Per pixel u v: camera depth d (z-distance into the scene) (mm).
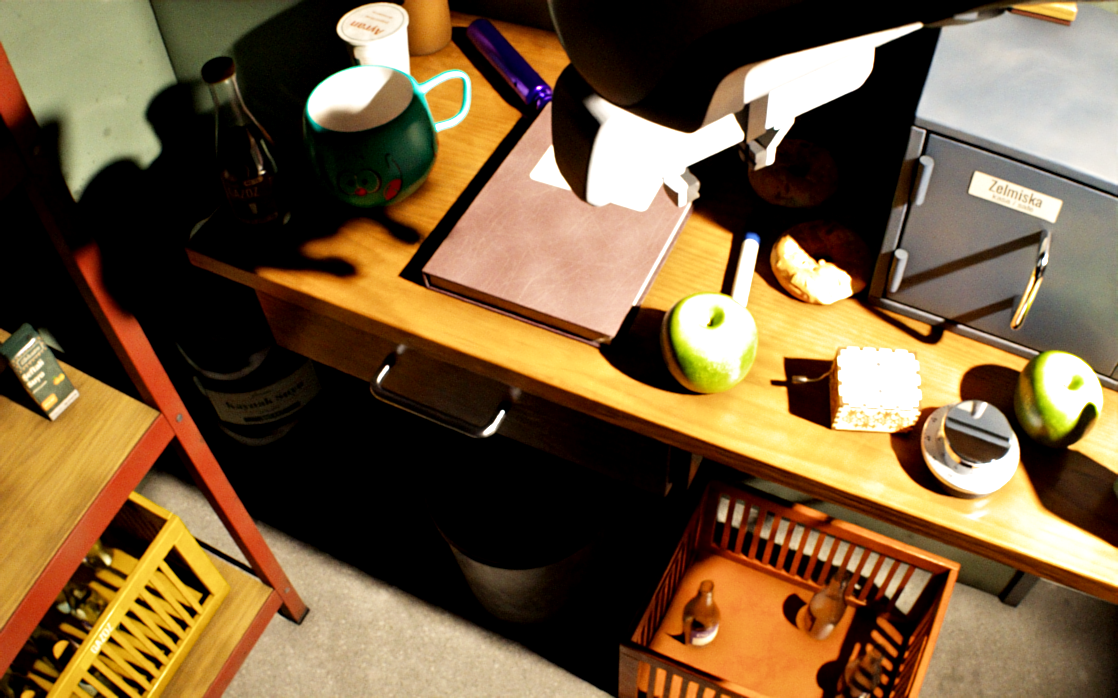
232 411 1624
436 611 1602
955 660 1476
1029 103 679
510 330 845
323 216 945
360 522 1712
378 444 1810
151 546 1273
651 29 307
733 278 865
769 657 1502
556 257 861
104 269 952
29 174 821
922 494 722
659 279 869
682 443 786
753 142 604
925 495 721
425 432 1820
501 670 1533
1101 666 1431
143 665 1316
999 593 1526
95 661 1208
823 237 861
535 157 941
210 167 1670
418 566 1655
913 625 1494
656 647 1528
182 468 1800
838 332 822
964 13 213
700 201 926
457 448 1490
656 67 318
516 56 1031
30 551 1003
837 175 905
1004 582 1497
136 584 1249
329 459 1796
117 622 1229
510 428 923
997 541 691
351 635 1582
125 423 1105
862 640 1504
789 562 1614
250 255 920
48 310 1421
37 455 1083
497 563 1345
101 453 1081
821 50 336
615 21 316
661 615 1530
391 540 1688
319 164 883
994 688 1437
